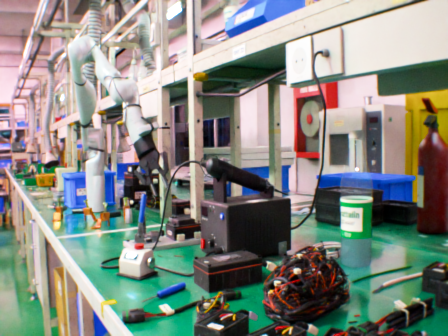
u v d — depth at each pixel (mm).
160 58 1703
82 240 1339
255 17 1153
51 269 2547
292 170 5687
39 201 2413
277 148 1653
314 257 746
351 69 820
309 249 980
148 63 2503
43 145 5607
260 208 1059
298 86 985
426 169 1247
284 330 544
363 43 788
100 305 791
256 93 5904
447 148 1232
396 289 797
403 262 975
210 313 655
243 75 1560
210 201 1094
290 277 673
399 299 740
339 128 4071
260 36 1094
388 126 3682
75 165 3551
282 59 1432
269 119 1664
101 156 1931
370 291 795
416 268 920
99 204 1935
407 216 1398
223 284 846
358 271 931
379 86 1181
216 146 7816
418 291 774
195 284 889
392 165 3731
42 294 2457
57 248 1302
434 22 645
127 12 2842
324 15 882
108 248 1227
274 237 1086
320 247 977
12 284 3767
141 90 1925
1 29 8829
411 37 689
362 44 791
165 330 662
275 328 556
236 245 1024
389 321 615
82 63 1624
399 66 719
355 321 657
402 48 708
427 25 658
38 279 2666
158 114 1741
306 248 987
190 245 1246
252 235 1048
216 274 837
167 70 1646
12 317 2986
